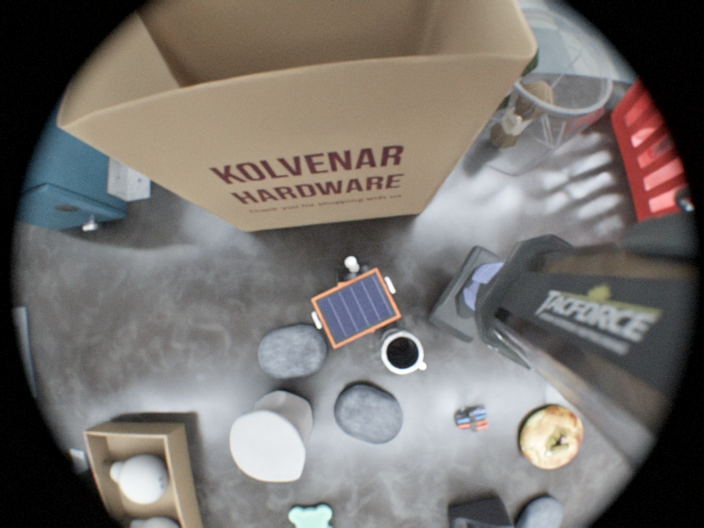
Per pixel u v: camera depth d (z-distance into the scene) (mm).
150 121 133
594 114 369
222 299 361
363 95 137
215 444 347
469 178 366
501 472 337
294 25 228
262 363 335
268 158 189
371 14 224
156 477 303
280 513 339
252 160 189
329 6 213
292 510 331
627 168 358
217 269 364
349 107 145
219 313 359
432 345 351
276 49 252
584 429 338
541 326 90
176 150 163
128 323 361
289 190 248
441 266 358
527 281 124
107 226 372
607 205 359
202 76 271
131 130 137
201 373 354
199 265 365
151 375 355
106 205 336
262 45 245
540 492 333
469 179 365
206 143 161
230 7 200
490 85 133
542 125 369
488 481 337
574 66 1277
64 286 367
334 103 141
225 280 362
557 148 366
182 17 198
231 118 142
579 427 325
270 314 358
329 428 346
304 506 339
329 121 156
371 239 362
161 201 372
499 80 129
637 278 57
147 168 176
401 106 148
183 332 359
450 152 205
